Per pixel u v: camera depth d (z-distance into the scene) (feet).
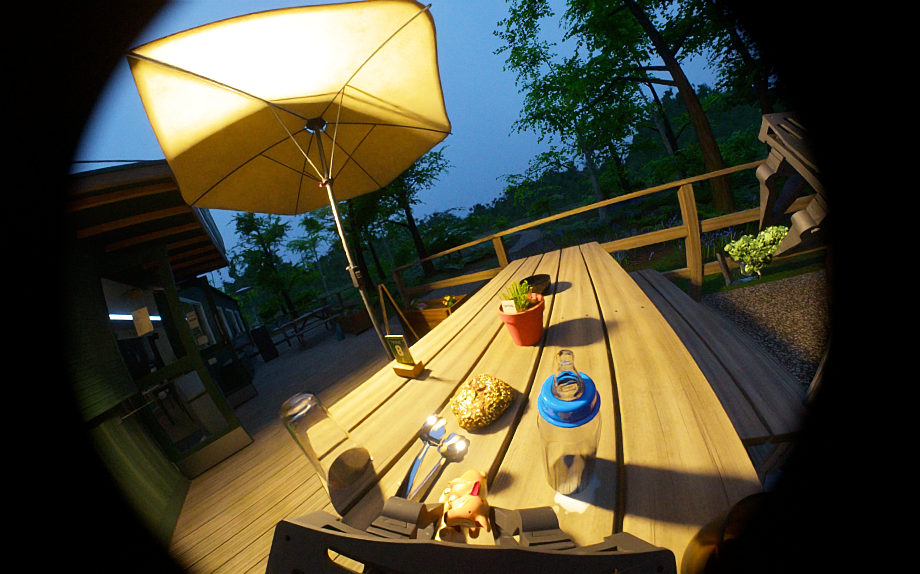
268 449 3.038
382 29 1.501
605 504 0.273
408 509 0.192
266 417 4.512
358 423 1.051
